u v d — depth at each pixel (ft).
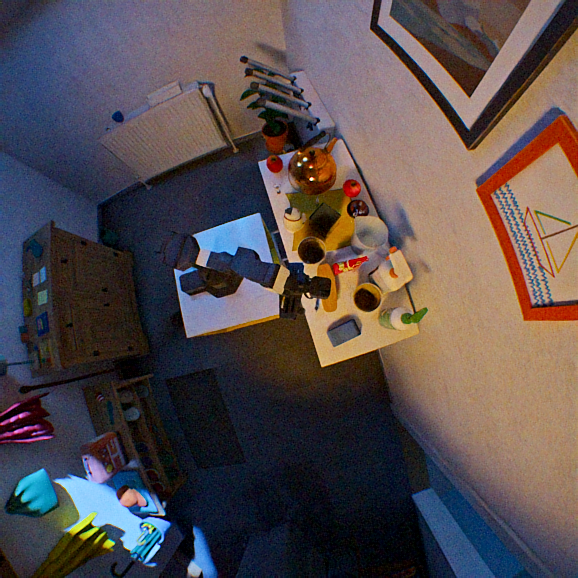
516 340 1.146
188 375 5.400
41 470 2.287
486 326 1.432
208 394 5.295
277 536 4.011
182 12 2.319
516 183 0.837
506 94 0.648
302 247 2.556
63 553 1.707
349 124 2.605
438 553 3.088
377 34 1.201
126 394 4.518
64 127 3.285
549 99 0.506
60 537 1.960
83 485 3.022
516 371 1.173
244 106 4.900
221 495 4.955
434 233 1.803
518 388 1.162
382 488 4.697
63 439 3.125
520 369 1.134
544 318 0.857
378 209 2.806
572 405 0.730
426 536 3.896
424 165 1.585
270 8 2.682
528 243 0.884
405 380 3.670
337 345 2.498
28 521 1.646
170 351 5.519
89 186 5.243
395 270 1.900
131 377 5.518
